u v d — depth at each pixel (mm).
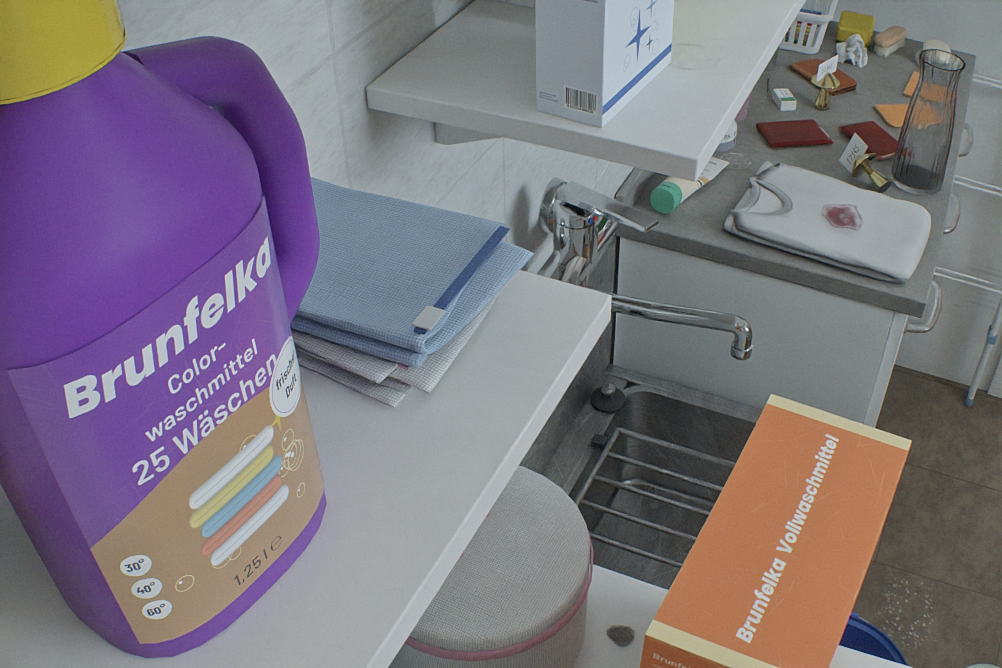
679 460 1562
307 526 429
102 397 305
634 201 1432
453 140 864
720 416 1469
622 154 685
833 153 1533
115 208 290
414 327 493
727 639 519
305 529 428
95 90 285
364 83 747
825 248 1311
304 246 416
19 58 259
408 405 500
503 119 710
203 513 363
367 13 722
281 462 395
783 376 1448
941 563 2024
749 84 754
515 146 1035
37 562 427
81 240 283
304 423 409
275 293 366
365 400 503
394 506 452
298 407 401
